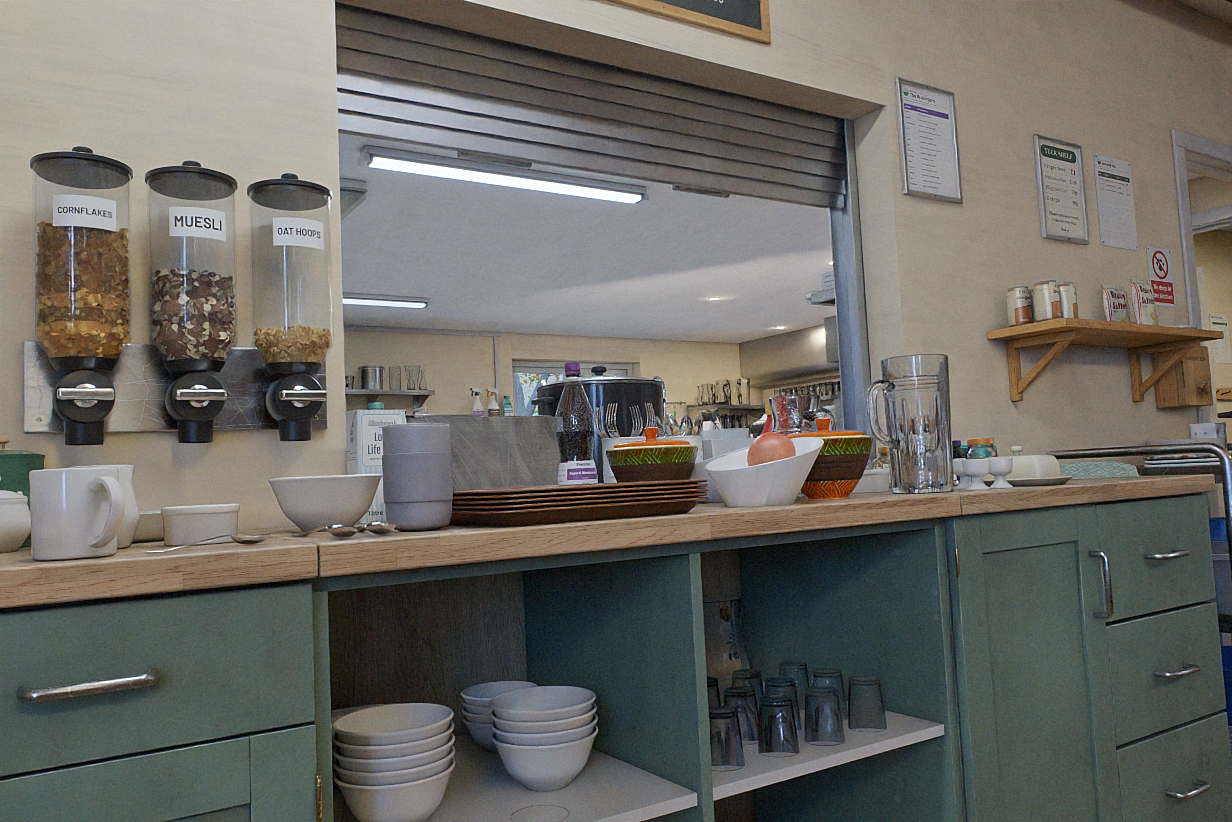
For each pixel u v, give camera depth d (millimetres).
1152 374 2996
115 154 1510
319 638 1073
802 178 2585
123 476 1130
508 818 1279
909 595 1699
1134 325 2648
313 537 1180
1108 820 1810
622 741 1513
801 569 1934
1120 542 1915
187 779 969
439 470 1207
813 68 2390
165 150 1551
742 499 1491
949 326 2587
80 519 956
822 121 2595
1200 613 2056
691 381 8900
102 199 1358
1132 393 3046
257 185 1503
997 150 2776
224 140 1603
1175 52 3404
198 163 1479
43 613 915
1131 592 1920
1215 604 2093
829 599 1867
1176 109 3371
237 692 1001
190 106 1578
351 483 1323
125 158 1518
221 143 1599
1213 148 3465
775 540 1451
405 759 1202
